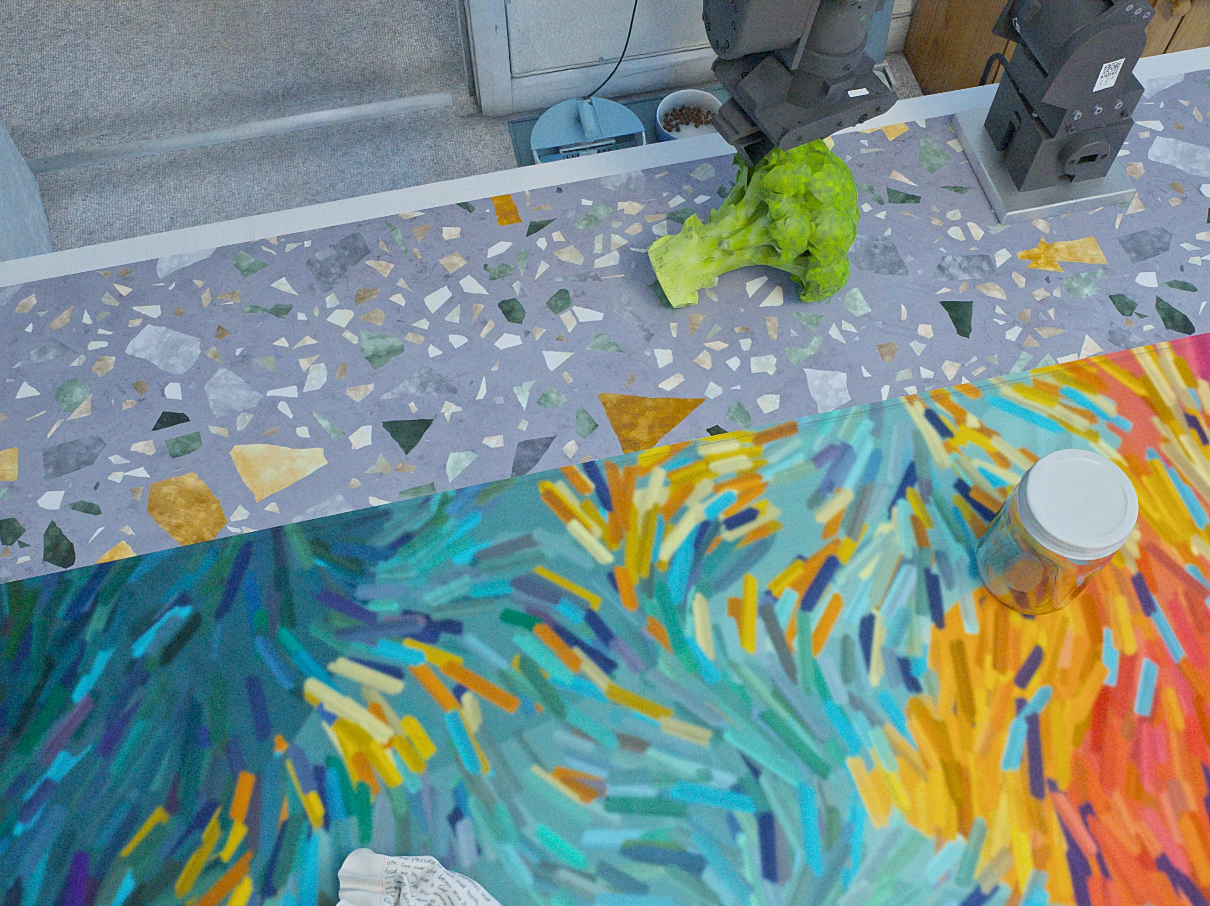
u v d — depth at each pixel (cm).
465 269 103.8
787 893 79.2
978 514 92.5
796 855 80.4
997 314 101.6
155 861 80.1
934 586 89.6
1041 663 86.8
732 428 96.2
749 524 92.1
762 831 81.1
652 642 87.5
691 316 101.4
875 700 85.5
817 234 92.4
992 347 100.0
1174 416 96.7
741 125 88.5
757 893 79.2
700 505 92.8
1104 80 94.6
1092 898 79.0
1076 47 90.2
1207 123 112.0
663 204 107.2
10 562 90.6
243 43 230.7
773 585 89.7
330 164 216.0
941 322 101.2
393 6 235.5
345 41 230.9
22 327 100.9
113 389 98.0
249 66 227.7
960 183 108.4
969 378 98.5
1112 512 78.1
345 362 99.2
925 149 110.4
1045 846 80.6
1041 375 98.5
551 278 103.3
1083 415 96.7
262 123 220.2
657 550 91.0
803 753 83.6
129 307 101.9
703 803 82.0
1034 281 103.2
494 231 105.8
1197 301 102.2
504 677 86.3
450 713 85.0
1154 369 98.8
